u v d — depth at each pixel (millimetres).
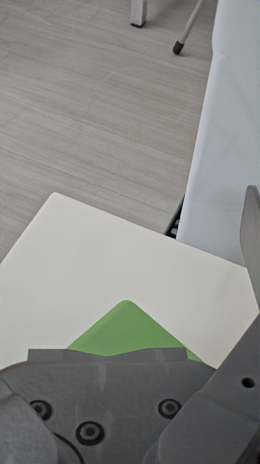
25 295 251
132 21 1769
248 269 160
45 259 263
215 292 256
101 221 277
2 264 260
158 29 1783
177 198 1358
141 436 93
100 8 1846
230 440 83
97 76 1623
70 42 1721
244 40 284
